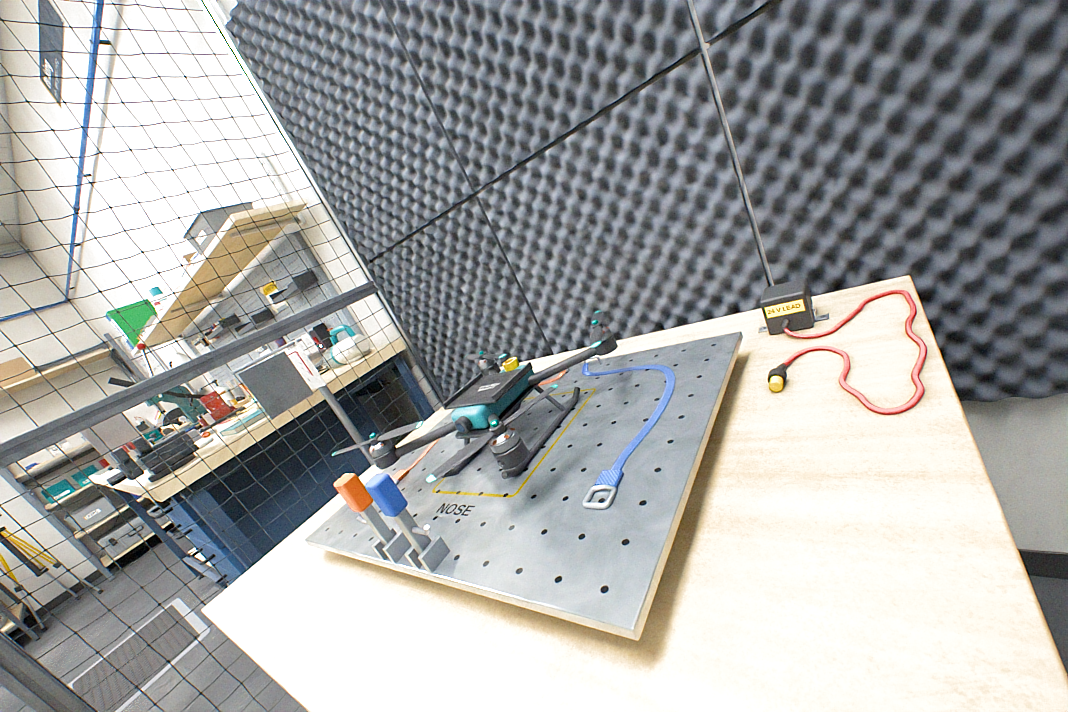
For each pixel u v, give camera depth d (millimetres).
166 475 1049
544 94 841
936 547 283
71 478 3748
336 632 479
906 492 326
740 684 263
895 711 222
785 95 660
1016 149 559
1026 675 212
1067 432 710
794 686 250
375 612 480
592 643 330
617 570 325
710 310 885
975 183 600
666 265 883
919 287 686
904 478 338
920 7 548
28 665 754
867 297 622
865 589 279
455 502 530
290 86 1165
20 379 3374
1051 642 219
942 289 679
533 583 352
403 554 476
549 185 934
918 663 234
